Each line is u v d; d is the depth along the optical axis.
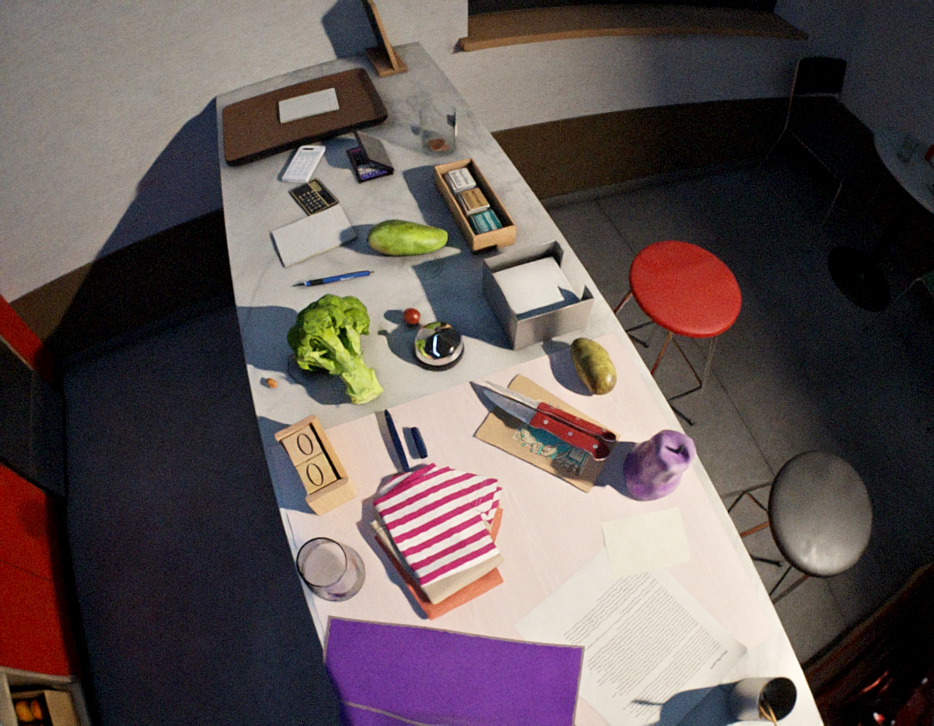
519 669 0.676
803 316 2.123
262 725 1.341
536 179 2.208
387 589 0.734
